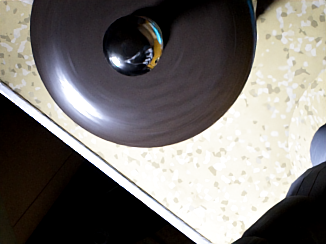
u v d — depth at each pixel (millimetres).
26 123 824
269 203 414
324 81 367
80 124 245
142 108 238
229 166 410
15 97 405
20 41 398
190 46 232
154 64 220
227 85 237
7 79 404
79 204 1330
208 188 413
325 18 387
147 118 239
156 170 412
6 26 397
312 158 177
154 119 239
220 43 232
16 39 398
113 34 217
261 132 404
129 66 219
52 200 888
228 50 233
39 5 235
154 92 236
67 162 927
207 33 231
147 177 414
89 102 239
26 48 399
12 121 799
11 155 753
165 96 236
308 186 125
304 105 369
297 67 394
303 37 390
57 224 1342
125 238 1342
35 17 236
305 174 131
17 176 749
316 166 130
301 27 389
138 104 237
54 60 237
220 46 232
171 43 232
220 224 418
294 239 116
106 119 240
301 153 341
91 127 244
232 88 238
